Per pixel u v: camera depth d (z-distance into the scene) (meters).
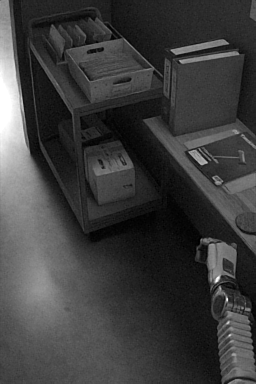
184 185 2.645
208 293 2.471
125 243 2.677
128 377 2.088
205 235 2.590
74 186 2.712
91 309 2.342
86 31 2.514
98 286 2.449
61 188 2.755
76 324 2.269
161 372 2.122
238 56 1.788
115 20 2.861
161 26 2.370
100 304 2.369
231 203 1.636
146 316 2.341
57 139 3.015
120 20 2.795
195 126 1.900
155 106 2.691
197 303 2.421
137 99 2.200
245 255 2.275
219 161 1.774
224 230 2.388
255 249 1.494
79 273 2.498
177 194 2.758
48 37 2.604
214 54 1.784
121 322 2.303
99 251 2.619
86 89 2.138
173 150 1.822
